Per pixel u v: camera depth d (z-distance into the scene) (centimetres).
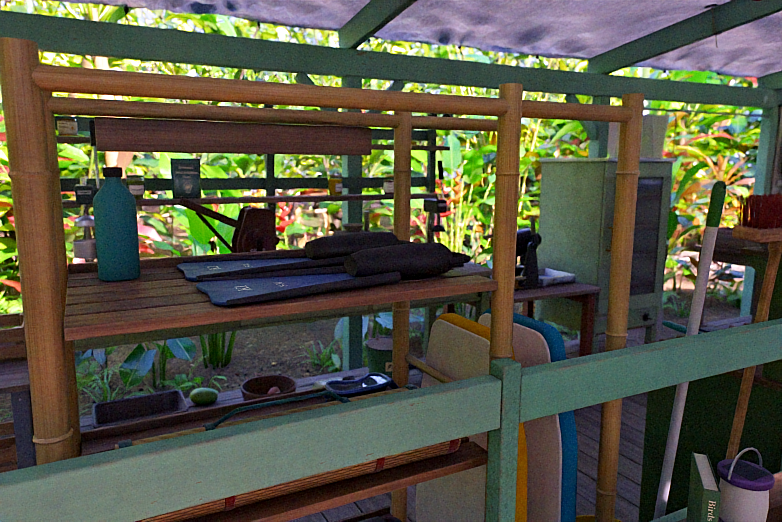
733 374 169.3
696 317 133.0
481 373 127.6
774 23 349.0
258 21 299.8
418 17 304.6
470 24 307.1
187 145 118.7
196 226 413.4
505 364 102.3
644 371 118.9
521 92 102.9
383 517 152.7
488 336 126.2
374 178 319.4
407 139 137.9
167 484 77.3
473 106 99.0
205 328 232.1
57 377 75.5
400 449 93.8
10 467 219.9
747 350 134.4
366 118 132.9
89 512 73.3
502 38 334.6
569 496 129.6
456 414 98.1
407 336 146.0
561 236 359.6
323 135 131.7
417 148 310.2
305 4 280.9
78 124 251.4
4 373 213.8
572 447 128.5
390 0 265.3
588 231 340.2
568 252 355.3
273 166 288.5
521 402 104.6
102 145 111.7
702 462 108.5
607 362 113.4
